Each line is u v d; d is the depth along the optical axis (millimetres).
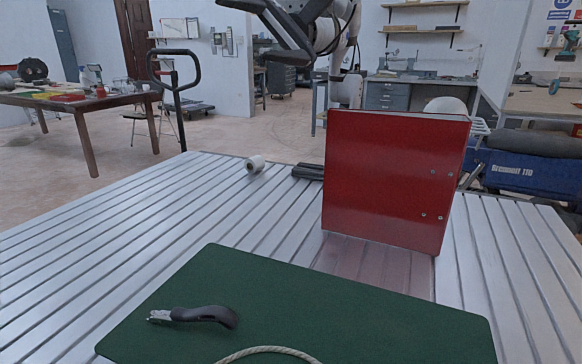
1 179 3027
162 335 517
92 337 517
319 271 665
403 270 676
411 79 3650
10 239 775
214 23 5222
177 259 721
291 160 3571
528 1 1825
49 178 3056
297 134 4610
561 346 507
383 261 705
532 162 1645
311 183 1127
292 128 4940
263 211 912
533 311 573
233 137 4442
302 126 5065
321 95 4901
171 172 1185
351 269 678
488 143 1734
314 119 4395
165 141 4241
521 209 934
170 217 877
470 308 579
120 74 6552
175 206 937
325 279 643
